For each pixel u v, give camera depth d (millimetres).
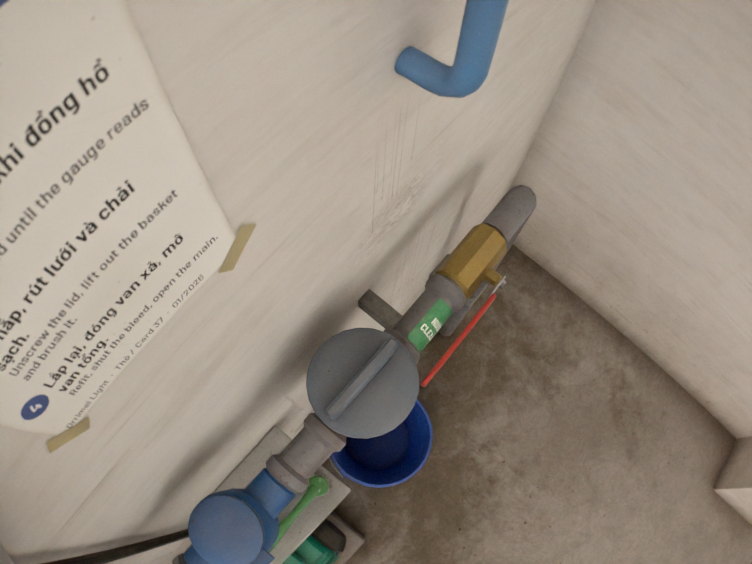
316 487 834
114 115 179
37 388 236
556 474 1464
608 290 1533
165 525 720
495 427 1527
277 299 496
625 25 788
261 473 603
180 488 649
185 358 400
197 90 215
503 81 645
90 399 299
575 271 1602
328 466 1473
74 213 194
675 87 808
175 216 266
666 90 833
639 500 1415
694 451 1473
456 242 1306
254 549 513
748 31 572
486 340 1637
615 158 1100
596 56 908
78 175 182
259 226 364
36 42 121
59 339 234
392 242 734
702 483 1422
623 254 1344
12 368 207
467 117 621
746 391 1266
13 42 112
